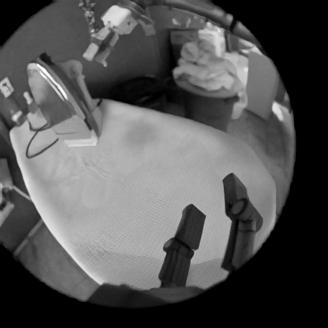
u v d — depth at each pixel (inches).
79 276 30.25
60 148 16.86
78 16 30.41
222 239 6.62
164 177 11.10
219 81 27.97
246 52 85.61
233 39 123.70
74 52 36.57
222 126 38.67
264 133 47.55
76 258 7.89
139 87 49.31
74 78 13.82
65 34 31.09
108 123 17.54
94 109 17.42
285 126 44.50
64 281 28.53
